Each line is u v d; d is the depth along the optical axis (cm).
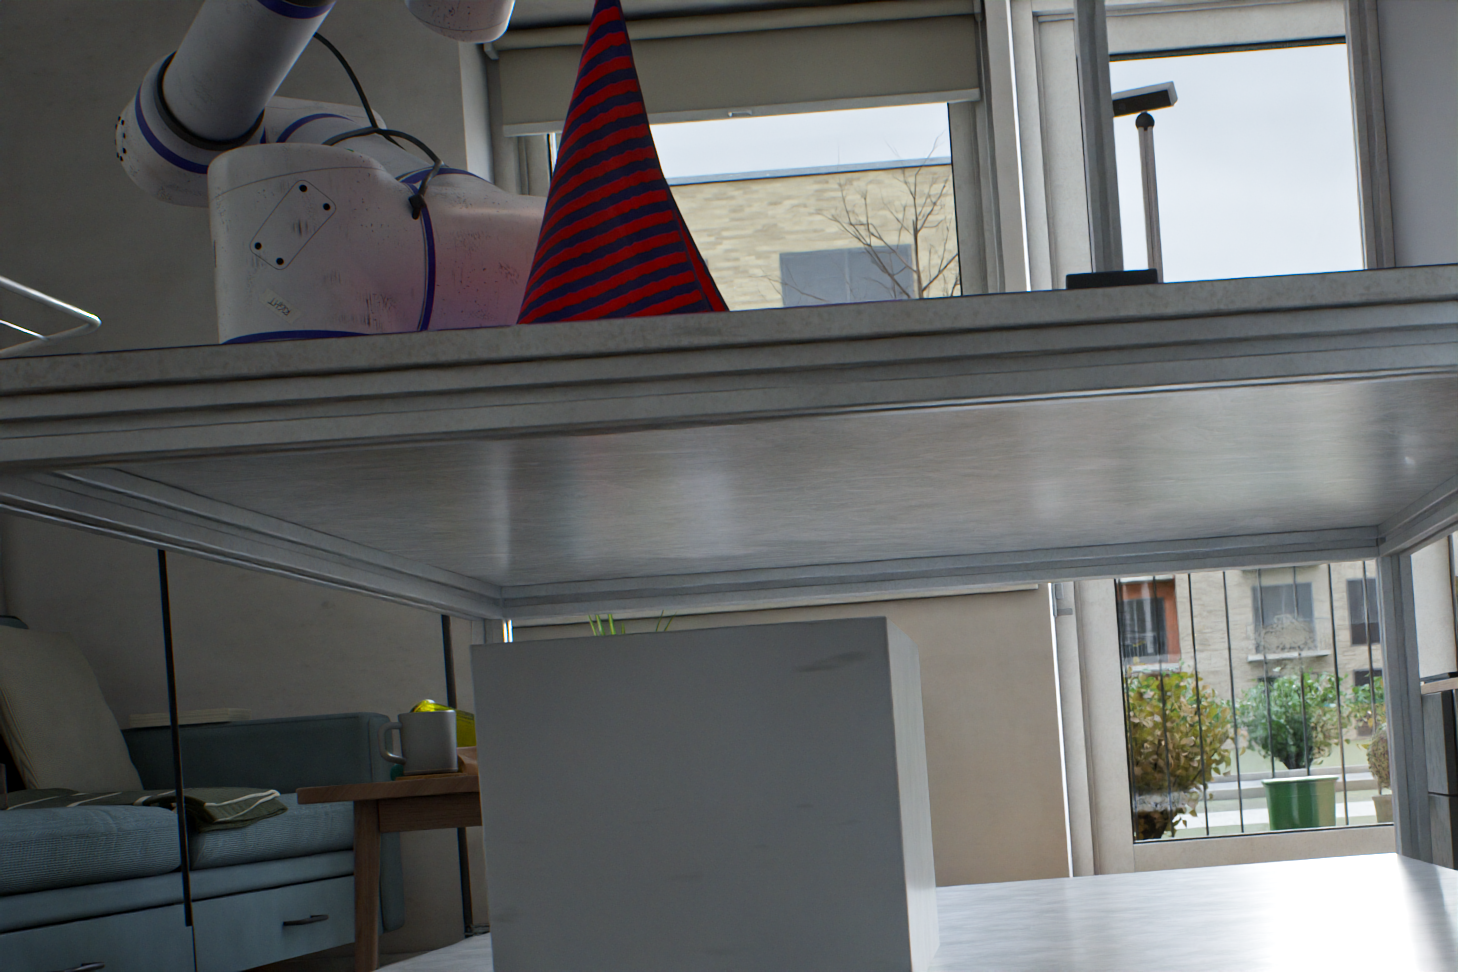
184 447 131.7
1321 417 181.1
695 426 136.3
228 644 470.8
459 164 469.4
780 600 282.6
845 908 154.2
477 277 192.3
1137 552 281.5
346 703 470.4
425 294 190.1
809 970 154.1
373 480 177.7
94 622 471.2
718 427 163.4
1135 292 132.7
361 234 185.9
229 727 440.9
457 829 446.4
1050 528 255.7
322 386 131.9
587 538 231.0
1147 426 179.0
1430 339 135.3
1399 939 171.4
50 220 470.9
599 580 279.1
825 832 154.1
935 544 264.8
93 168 470.6
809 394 133.0
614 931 153.6
